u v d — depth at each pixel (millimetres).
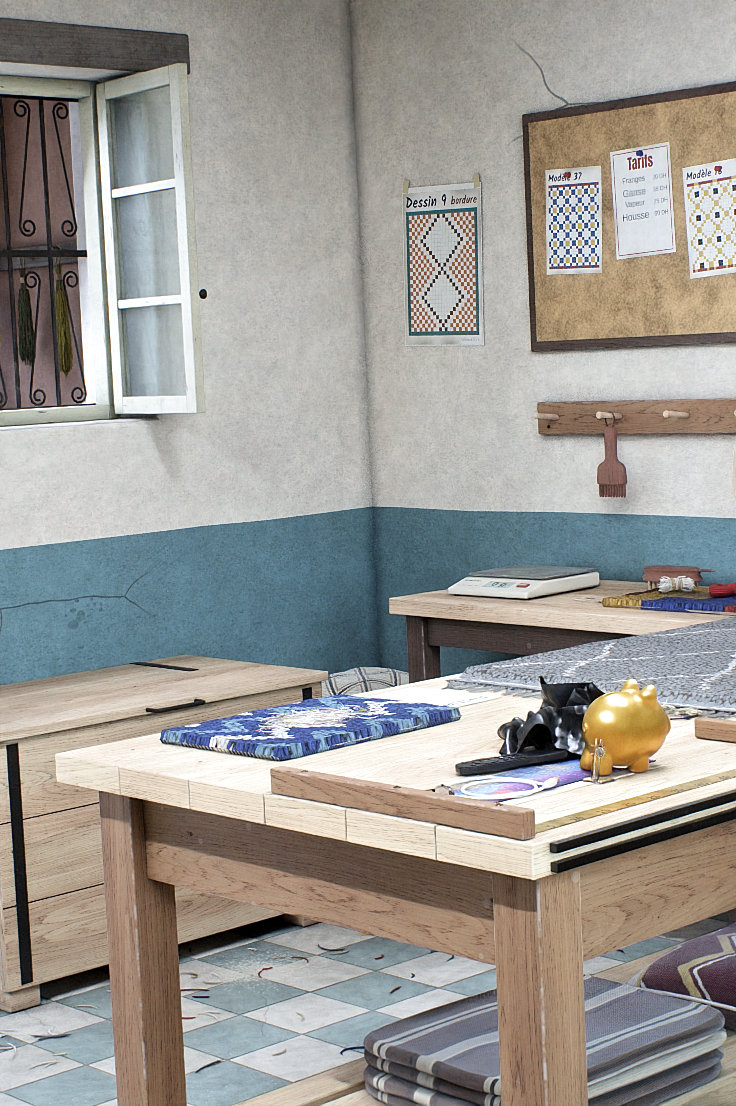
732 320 5006
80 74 5380
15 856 4488
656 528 5267
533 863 2478
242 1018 4405
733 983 3517
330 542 5923
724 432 5052
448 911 2702
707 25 4997
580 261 5335
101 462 5367
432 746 3116
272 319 5743
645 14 5131
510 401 5590
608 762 2836
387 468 5969
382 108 5838
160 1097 3219
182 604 5566
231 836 3021
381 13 5804
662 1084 3208
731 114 4948
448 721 3308
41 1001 4589
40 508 5242
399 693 3607
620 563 5366
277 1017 4399
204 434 5596
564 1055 2589
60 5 5227
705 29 5003
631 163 5182
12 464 5180
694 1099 3279
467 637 5087
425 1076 3194
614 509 5362
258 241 5699
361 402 5987
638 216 5183
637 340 5228
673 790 2730
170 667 5250
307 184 5814
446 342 5738
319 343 5866
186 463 5557
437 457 5816
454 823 2576
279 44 5724
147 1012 3195
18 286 7241
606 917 2675
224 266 5620
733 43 4947
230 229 5630
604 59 5239
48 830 4547
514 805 2697
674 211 5100
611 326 5283
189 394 5256
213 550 5633
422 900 2736
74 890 4600
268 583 5770
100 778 3118
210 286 5589
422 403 5838
